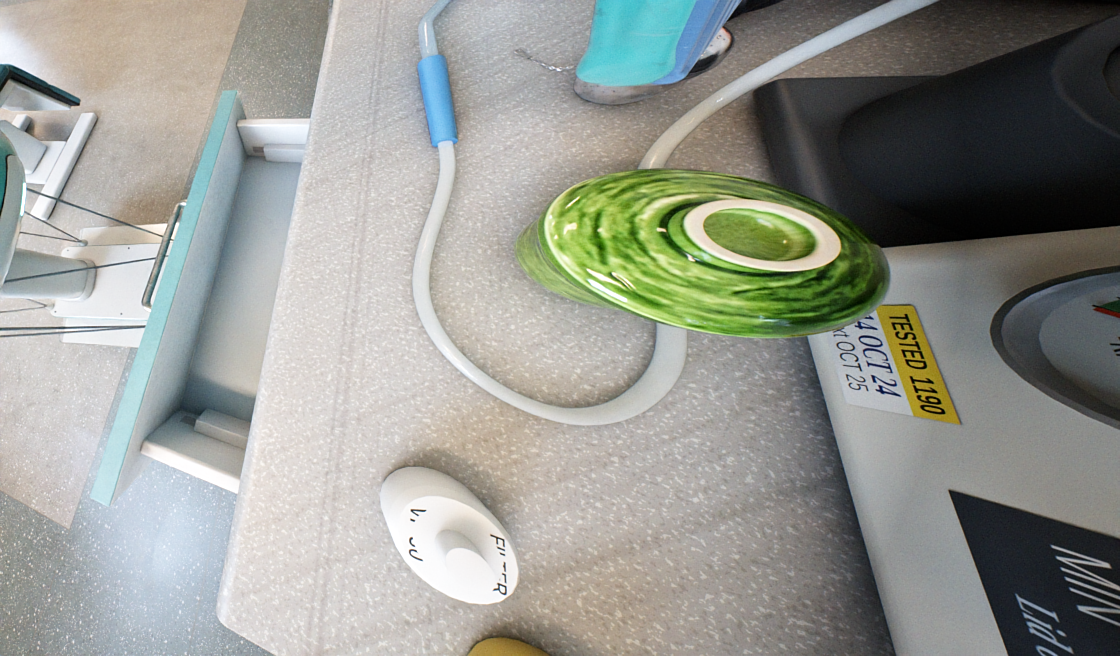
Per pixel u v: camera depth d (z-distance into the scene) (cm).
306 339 21.3
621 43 5.4
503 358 18.0
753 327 11.3
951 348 11.1
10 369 121.9
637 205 13.3
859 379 12.7
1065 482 9.1
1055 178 11.6
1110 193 11.0
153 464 94.9
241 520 18.3
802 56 20.0
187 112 152.8
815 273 11.0
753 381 15.1
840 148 16.1
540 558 14.7
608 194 14.0
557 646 13.6
